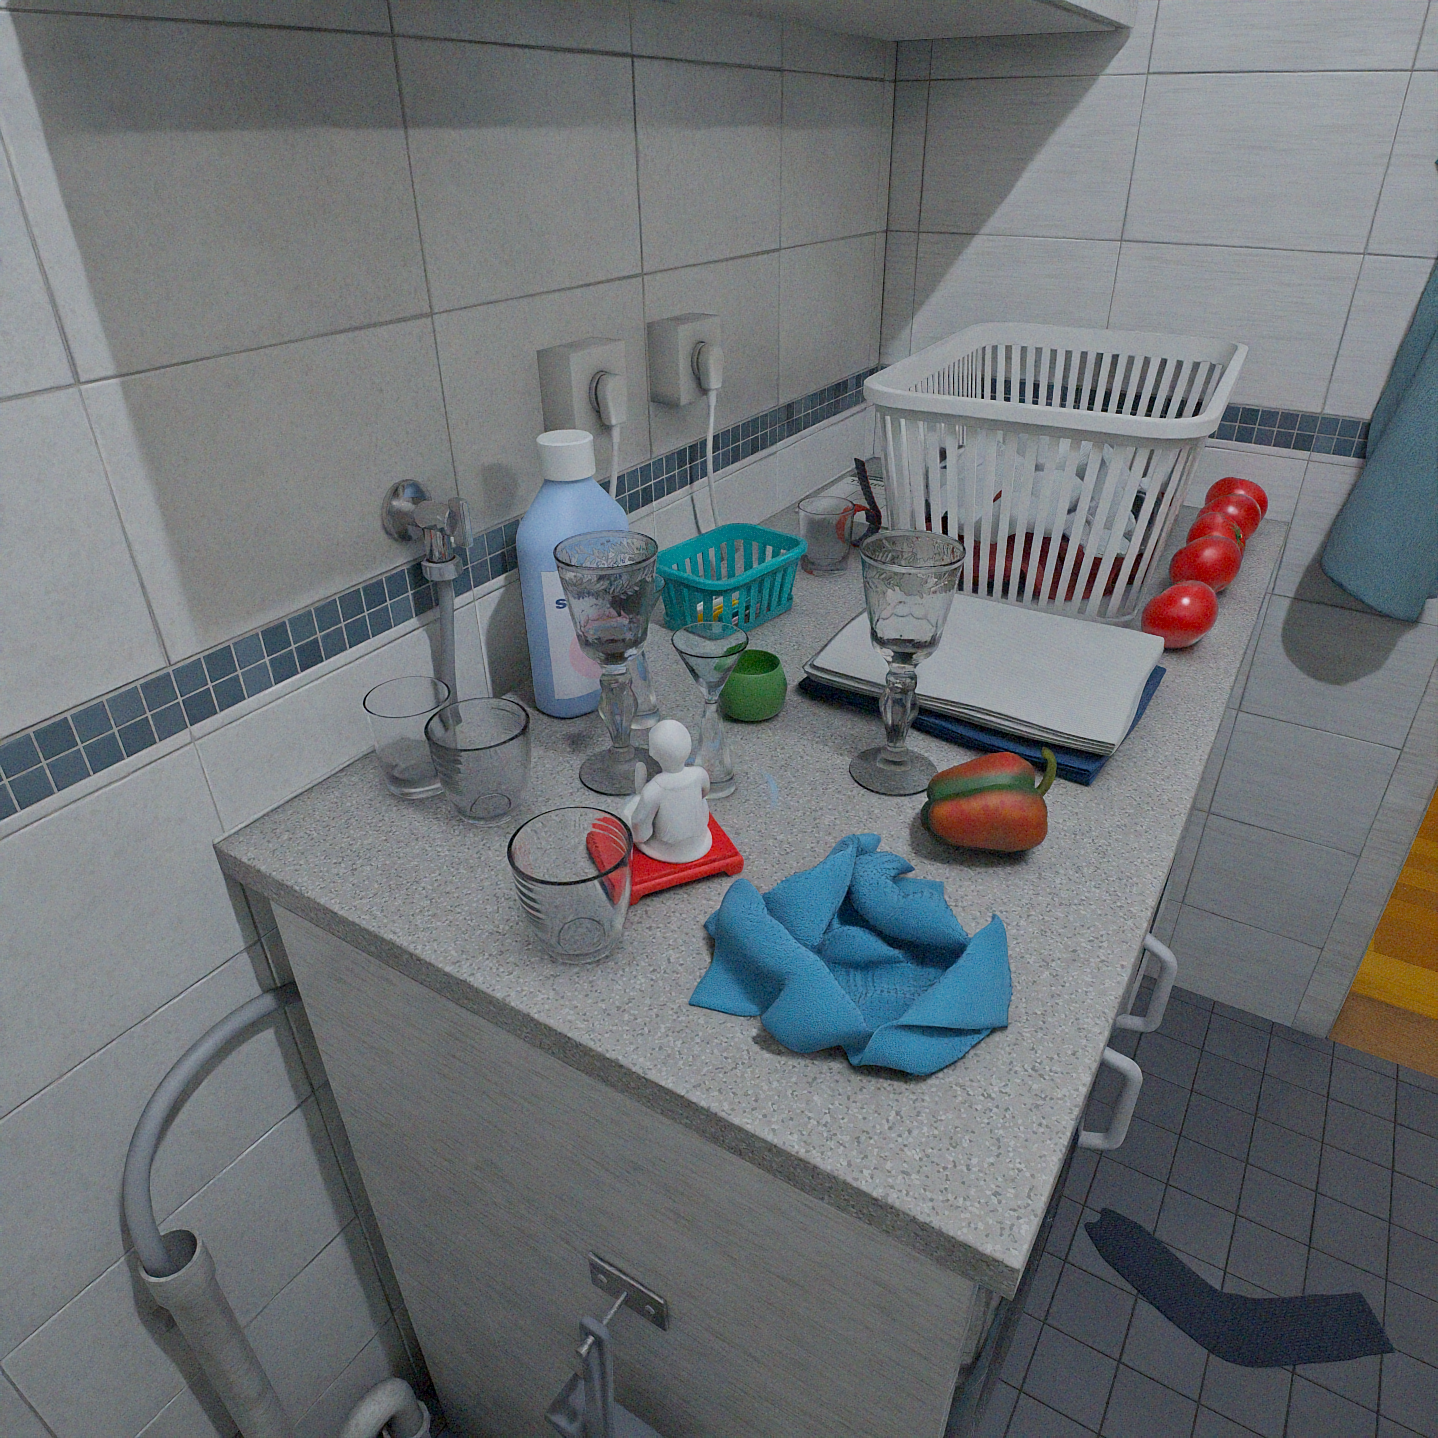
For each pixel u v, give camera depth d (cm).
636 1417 77.9
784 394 136.8
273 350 71.0
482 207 83.7
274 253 69.1
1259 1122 156.6
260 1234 92.5
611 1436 74.1
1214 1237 140.1
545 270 92.0
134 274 61.5
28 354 57.6
